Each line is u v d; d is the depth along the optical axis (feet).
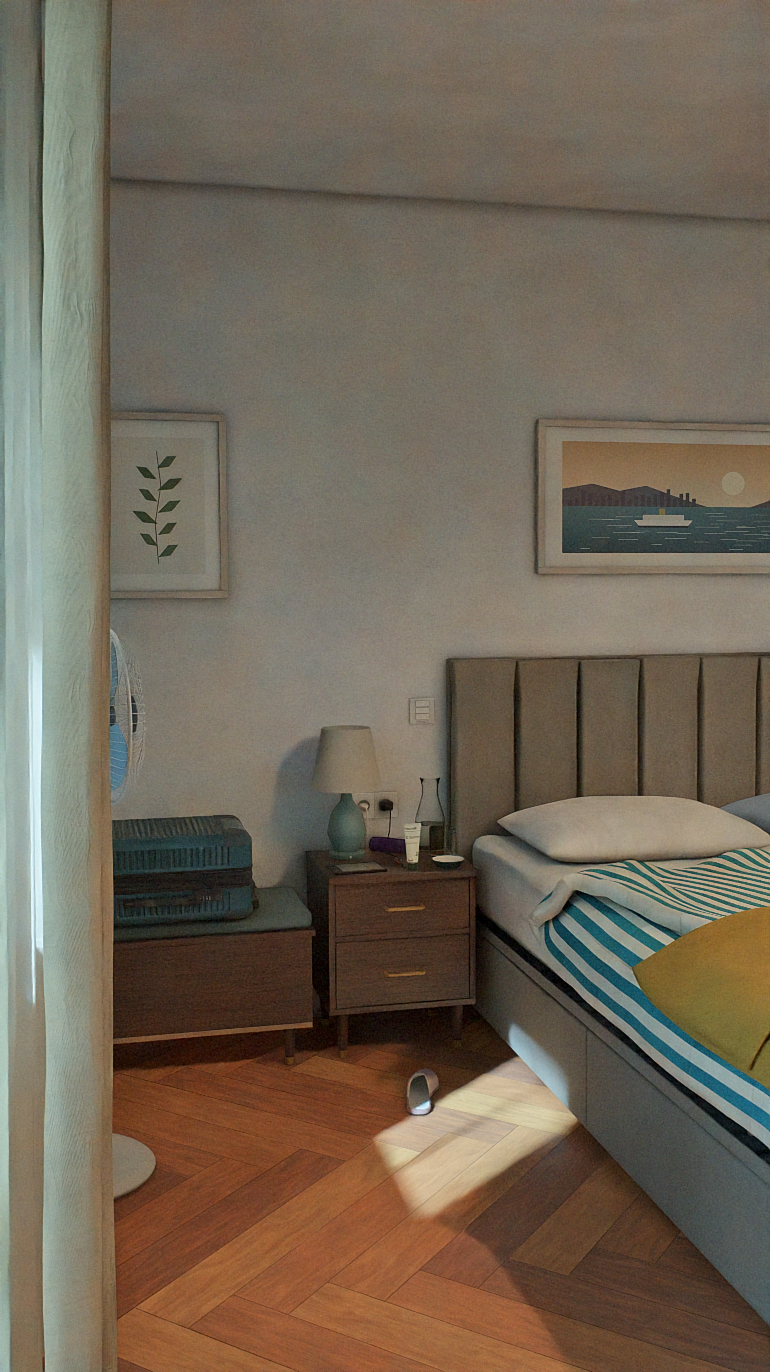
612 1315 7.872
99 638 4.560
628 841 11.895
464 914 12.323
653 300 13.789
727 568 14.098
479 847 13.036
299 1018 11.937
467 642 13.552
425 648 13.450
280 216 12.817
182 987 11.664
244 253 12.758
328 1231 8.928
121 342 12.540
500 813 13.456
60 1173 4.566
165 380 12.660
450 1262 8.506
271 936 11.792
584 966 9.576
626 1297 8.071
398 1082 11.626
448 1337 7.652
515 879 11.896
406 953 12.213
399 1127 10.651
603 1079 9.844
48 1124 4.545
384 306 13.118
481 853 12.934
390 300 13.128
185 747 12.936
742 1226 7.751
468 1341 7.609
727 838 12.083
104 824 4.735
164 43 9.378
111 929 4.898
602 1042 9.871
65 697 4.516
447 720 13.468
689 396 13.956
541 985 11.214
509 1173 9.798
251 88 10.227
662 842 11.963
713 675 13.926
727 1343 7.572
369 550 13.244
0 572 4.862
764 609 14.328
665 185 12.755
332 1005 12.077
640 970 8.405
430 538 13.386
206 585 12.829
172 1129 10.642
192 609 12.864
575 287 13.577
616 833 11.903
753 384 14.122
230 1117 10.877
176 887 11.387
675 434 13.890
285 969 11.876
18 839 5.955
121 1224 9.046
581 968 9.618
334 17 8.972
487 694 13.347
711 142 11.535
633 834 11.930
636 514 13.845
